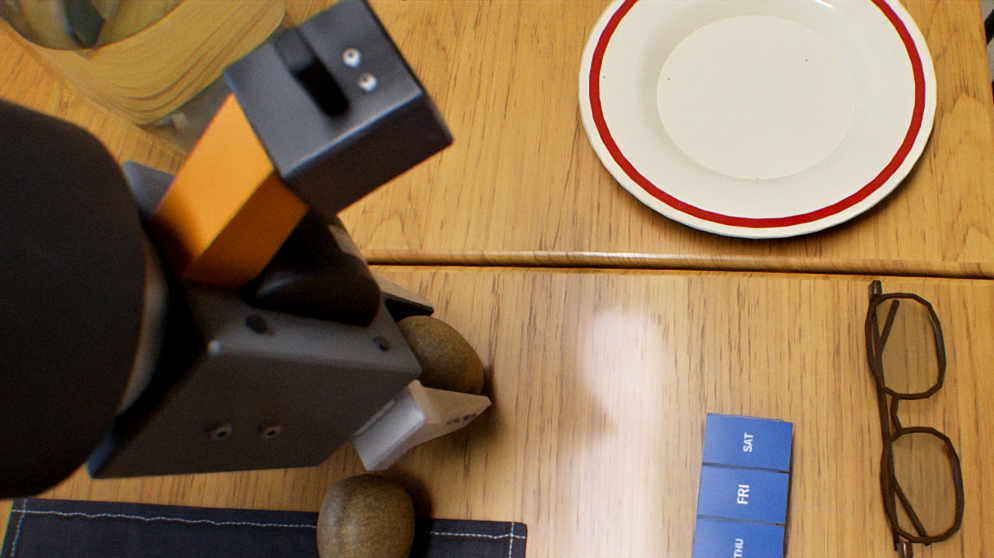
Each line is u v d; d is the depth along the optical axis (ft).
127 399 0.600
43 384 0.464
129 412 0.617
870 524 1.117
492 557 1.108
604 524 1.123
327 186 0.577
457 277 1.234
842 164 1.219
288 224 0.620
